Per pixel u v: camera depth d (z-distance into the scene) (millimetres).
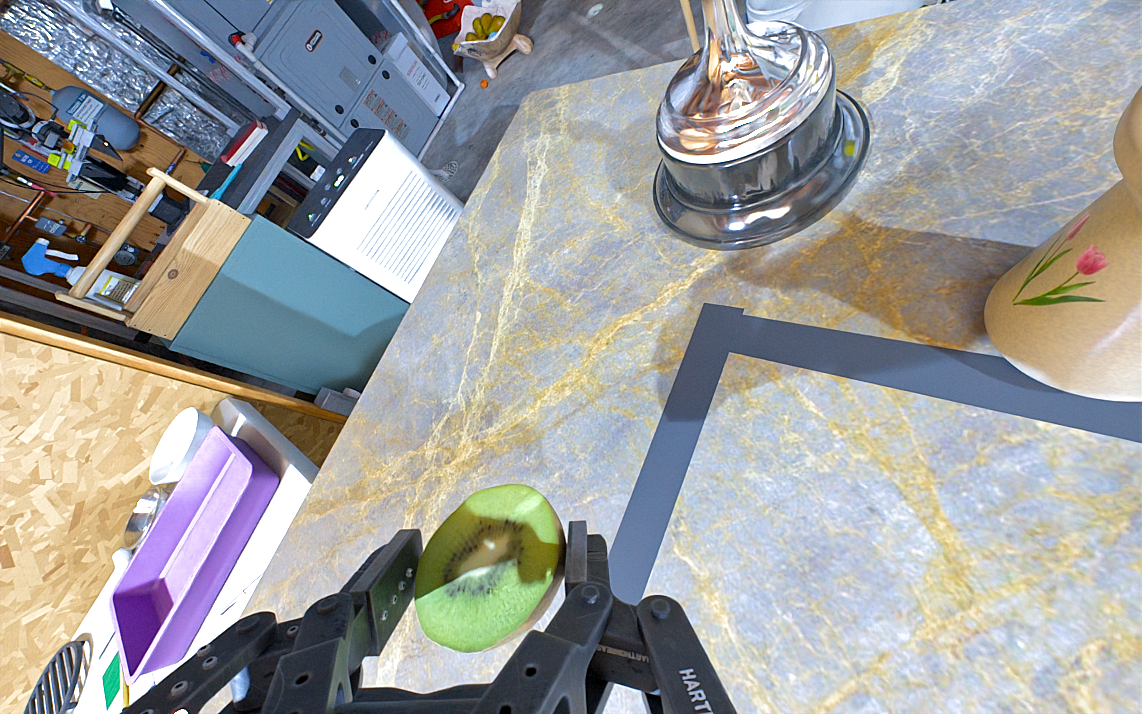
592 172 397
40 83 1955
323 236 1152
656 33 1930
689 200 293
